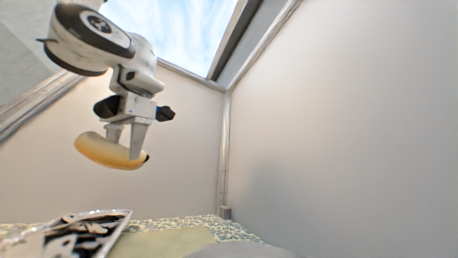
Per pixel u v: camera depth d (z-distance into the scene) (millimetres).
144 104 221
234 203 392
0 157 236
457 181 88
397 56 145
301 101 273
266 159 322
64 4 145
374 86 160
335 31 240
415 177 109
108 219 205
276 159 290
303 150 233
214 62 663
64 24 145
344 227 145
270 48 493
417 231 98
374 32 175
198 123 598
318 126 220
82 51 175
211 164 521
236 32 1344
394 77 143
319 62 257
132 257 163
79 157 311
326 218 165
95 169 318
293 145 258
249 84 584
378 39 169
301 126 254
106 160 180
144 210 330
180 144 493
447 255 82
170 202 373
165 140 468
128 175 352
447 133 99
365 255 121
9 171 234
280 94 350
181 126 538
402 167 118
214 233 270
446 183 92
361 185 144
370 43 177
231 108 724
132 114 197
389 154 130
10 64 1541
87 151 172
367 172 143
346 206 150
